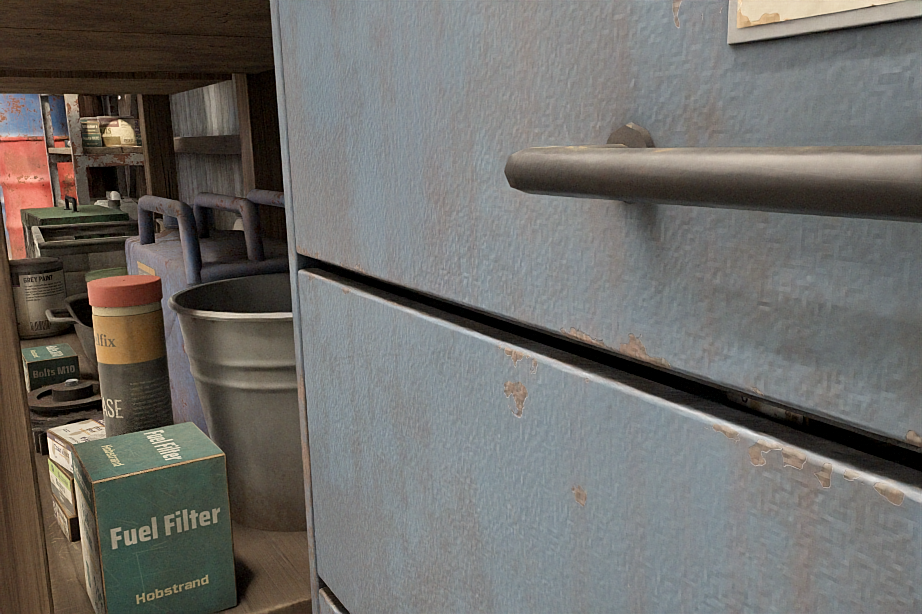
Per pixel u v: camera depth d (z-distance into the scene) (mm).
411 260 338
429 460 346
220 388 749
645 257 219
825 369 176
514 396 283
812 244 175
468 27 280
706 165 143
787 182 128
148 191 2752
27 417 546
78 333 1384
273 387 731
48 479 920
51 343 1553
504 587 305
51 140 3679
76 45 1151
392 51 330
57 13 871
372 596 422
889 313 162
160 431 685
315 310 445
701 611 217
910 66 153
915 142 154
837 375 174
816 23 167
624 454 236
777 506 191
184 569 630
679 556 222
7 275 528
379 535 404
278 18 441
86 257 1731
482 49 274
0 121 4210
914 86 153
